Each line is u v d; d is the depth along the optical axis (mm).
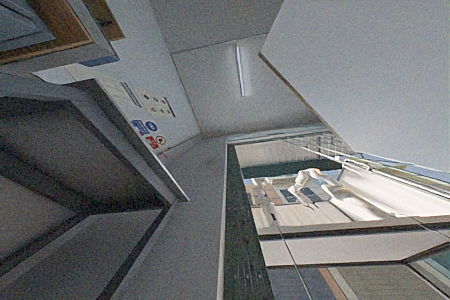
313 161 2692
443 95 123
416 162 245
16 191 372
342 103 223
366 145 305
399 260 923
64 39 178
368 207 688
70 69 578
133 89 966
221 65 2082
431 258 3556
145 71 1190
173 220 471
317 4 119
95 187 435
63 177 401
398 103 159
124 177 403
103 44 197
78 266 350
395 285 3137
